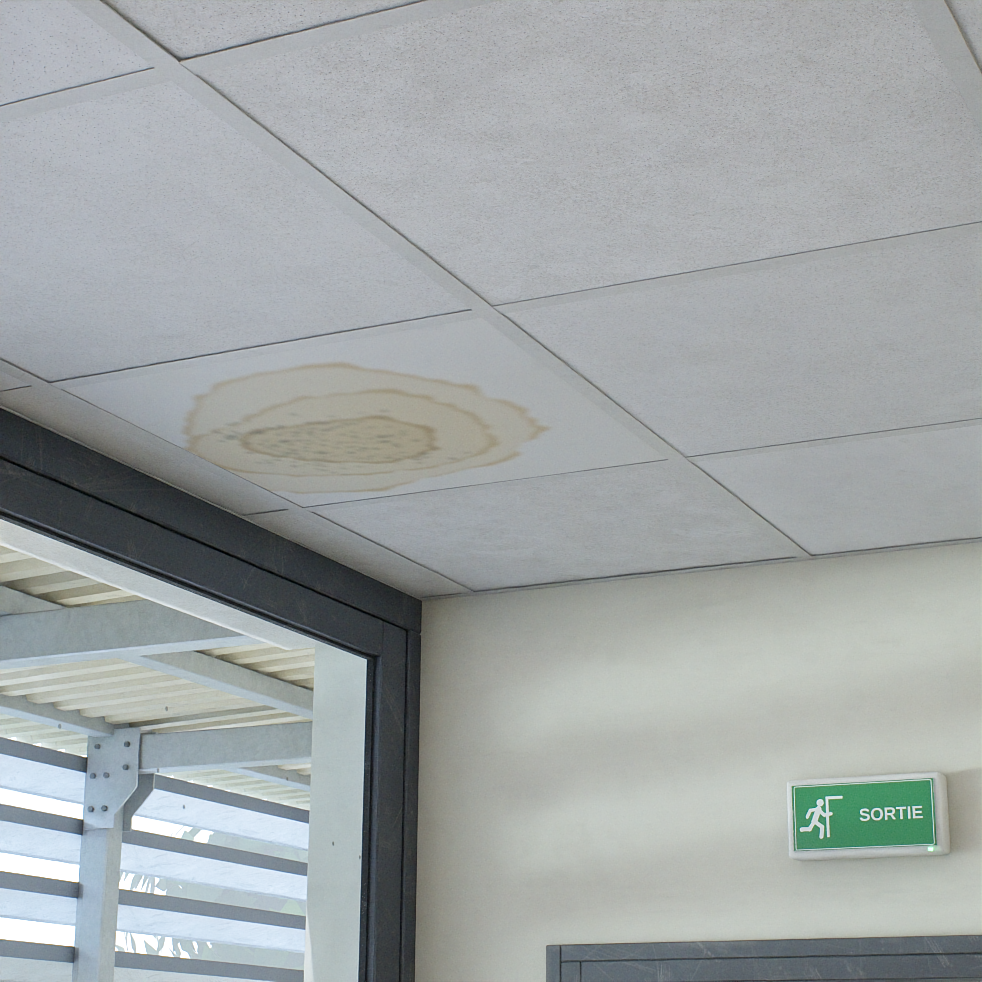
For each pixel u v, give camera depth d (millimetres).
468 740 3398
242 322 2241
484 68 1675
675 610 3294
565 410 2511
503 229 1990
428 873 3365
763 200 1920
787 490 2851
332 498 2905
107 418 2560
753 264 2065
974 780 3008
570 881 3250
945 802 2997
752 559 3227
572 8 1581
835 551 3173
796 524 3023
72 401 2497
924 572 3126
